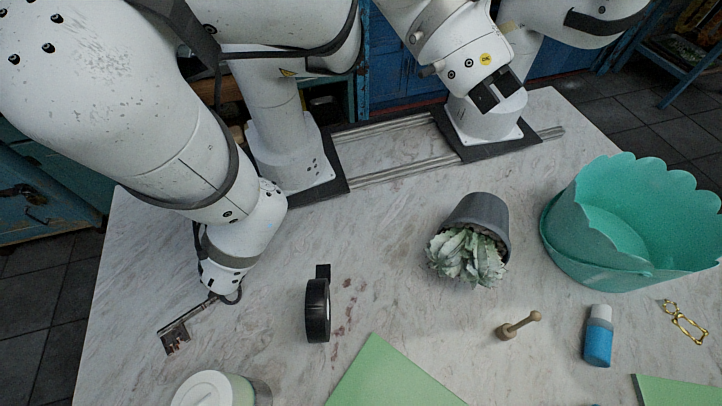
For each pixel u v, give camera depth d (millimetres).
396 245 515
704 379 396
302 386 403
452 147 639
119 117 146
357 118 1887
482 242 425
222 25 179
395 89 1887
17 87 129
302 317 452
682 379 396
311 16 179
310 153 502
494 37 257
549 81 2121
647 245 496
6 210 1244
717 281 467
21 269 1424
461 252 414
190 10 170
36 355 1212
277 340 435
